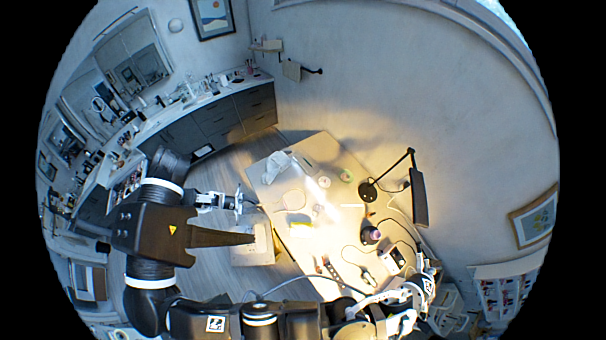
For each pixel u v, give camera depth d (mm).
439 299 269
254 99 1213
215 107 1016
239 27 829
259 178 687
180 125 896
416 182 284
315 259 482
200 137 1134
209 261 974
